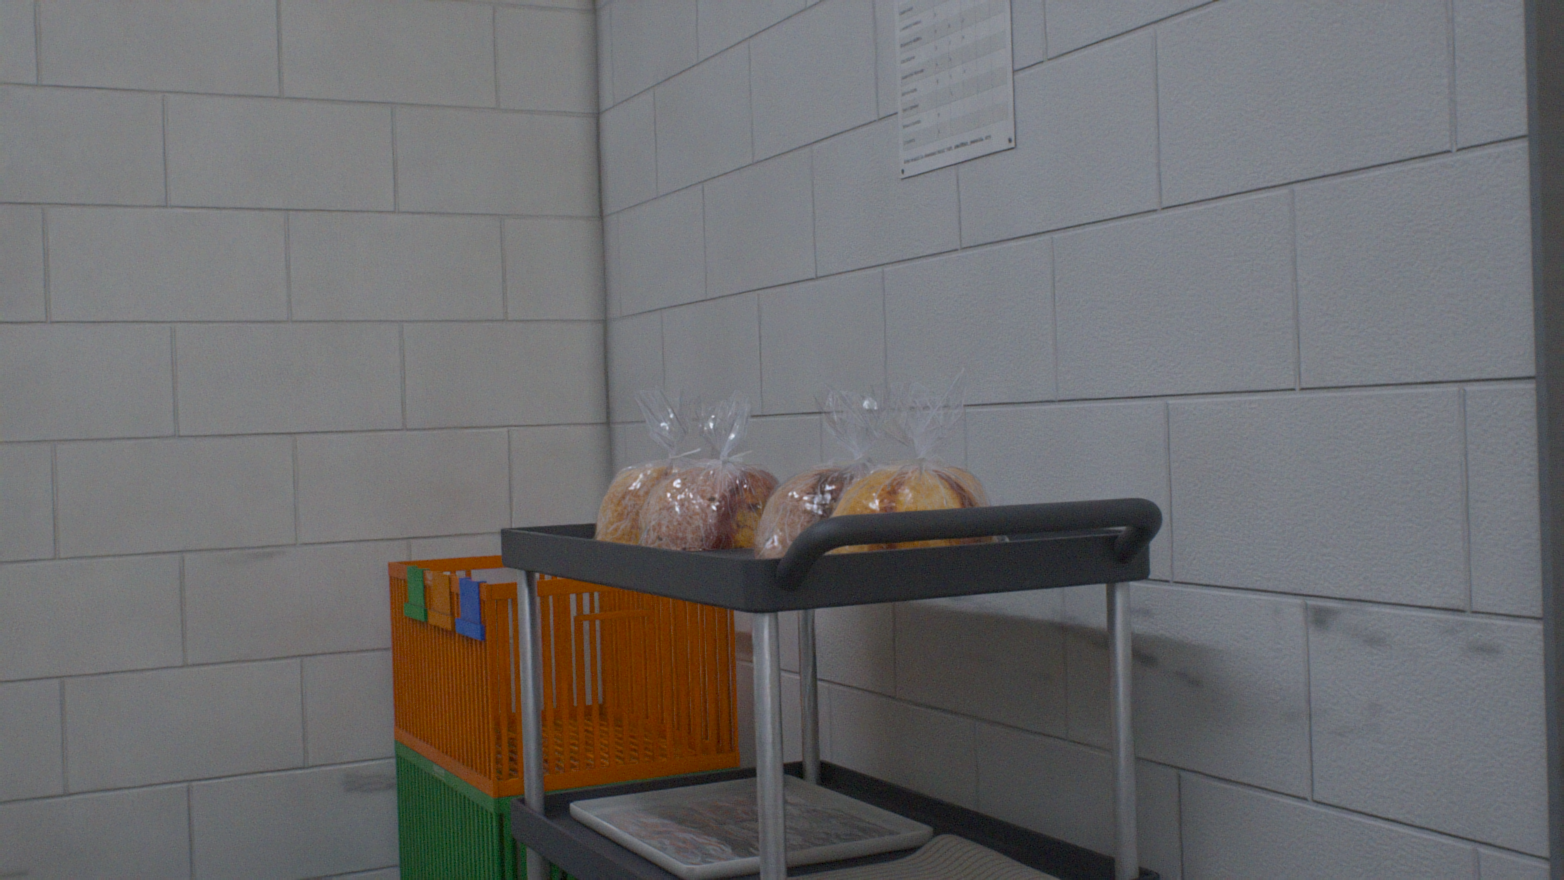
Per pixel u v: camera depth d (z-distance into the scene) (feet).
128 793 9.940
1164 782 6.294
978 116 7.226
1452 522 5.065
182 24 10.101
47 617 9.758
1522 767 4.870
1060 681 6.853
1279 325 5.681
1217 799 6.037
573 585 8.541
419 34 10.718
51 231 9.782
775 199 8.972
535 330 11.033
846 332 8.335
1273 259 5.696
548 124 11.081
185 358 10.095
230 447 10.203
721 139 9.545
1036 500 6.958
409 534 10.667
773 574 5.192
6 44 9.686
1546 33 4.735
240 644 10.220
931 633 7.723
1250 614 5.854
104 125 9.910
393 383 10.631
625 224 10.877
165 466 10.042
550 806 7.493
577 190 11.164
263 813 10.270
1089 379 6.615
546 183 11.073
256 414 10.270
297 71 10.390
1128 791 5.839
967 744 7.486
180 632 10.072
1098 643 6.621
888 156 7.919
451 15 10.808
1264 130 5.713
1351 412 5.408
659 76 10.303
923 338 7.698
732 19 9.365
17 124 9.708
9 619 9.671
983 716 7.364
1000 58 7.066
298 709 10.364
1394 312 5.236
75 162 9.840
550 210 11.083
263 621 10.279
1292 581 5.668
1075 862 6.256
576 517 11.145
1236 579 5.910
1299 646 5.649
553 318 11.087
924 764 7.817
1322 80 5.470
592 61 11.216
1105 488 6.549
